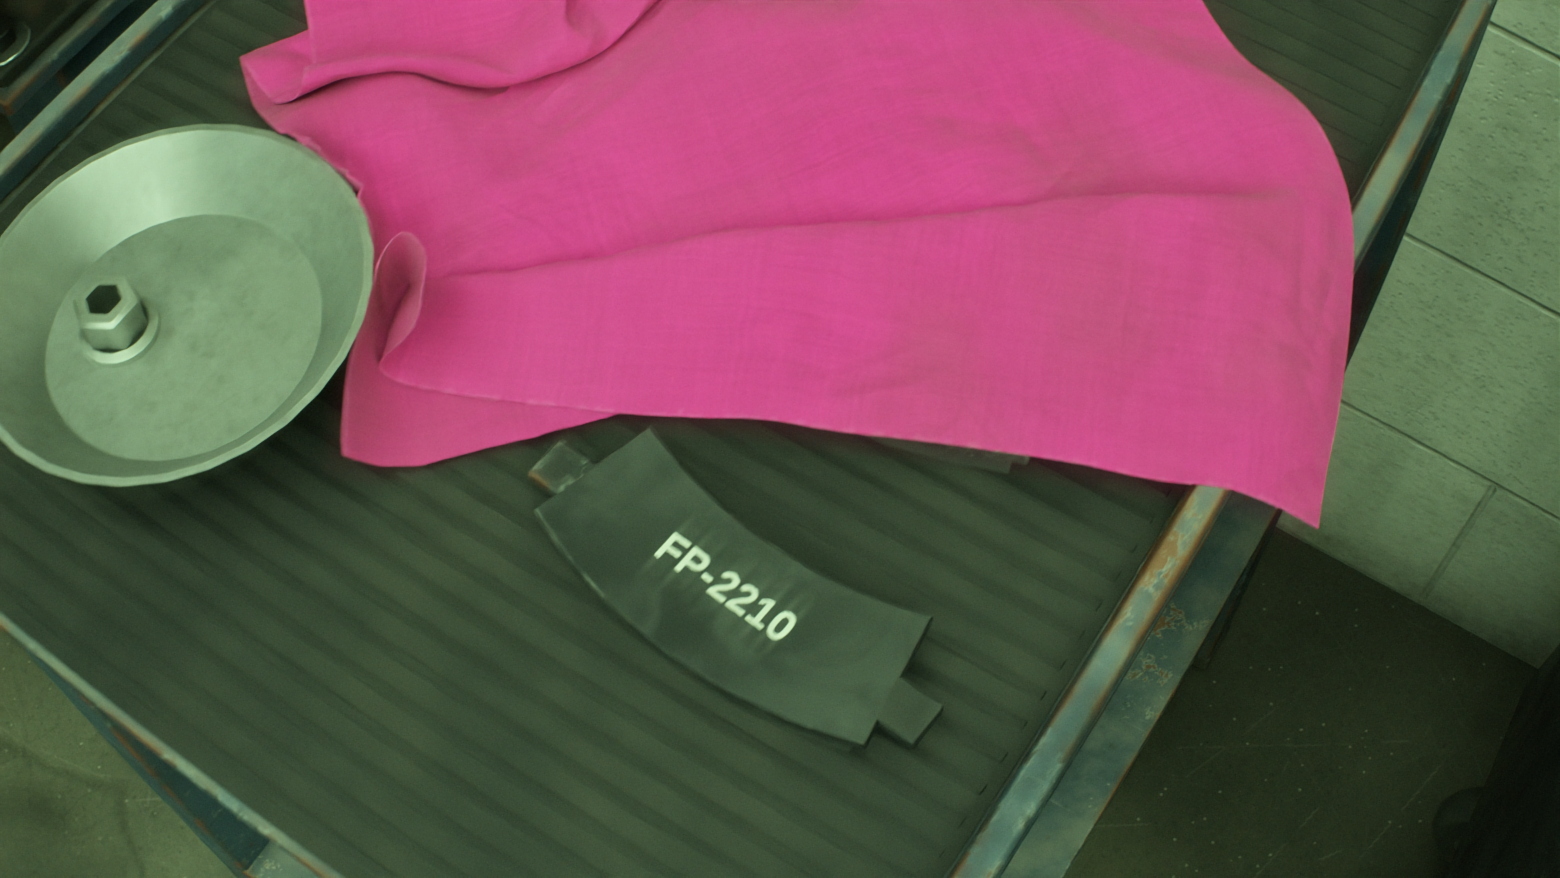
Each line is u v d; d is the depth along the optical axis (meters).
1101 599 0.562
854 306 0.590
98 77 0.668
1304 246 0.602
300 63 0.677
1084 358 0.589
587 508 0.561
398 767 0.534
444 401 0.598
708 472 0.587
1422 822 1.336
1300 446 0.586
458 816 0.526
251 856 1.037
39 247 0.606
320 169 0.610
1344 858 1.323
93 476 0.546
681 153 0.639
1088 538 0.573
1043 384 0.582
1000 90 0.645
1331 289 0.605
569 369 0.598
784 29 0.660
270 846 1.049
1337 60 0.681
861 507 0.580
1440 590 1.403
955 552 0.571
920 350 0.588
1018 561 0.569
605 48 0.675
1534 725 1.099
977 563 0.569
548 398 0.595
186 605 0.563
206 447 0.579
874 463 0.588
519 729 0.541
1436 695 1.392
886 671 0.532
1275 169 0.619
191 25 0.697
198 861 1.328
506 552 0.572
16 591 0.564
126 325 0.589
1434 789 1.350
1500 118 1.002
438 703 0.546
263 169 0.622
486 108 0.657
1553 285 1.077
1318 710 1.389
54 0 0.815
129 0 0.839
